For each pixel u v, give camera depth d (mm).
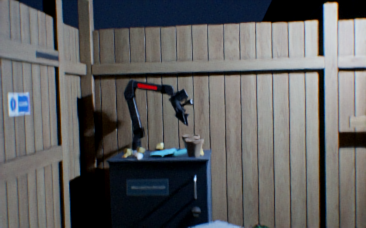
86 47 3060
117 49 3084
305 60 2935
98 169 3141
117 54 3086
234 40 3012
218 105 3044
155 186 2598
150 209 2609
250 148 3040
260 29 2993
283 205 3041
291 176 3026
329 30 2914
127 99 2906
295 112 3002
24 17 2105
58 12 2474
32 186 2153
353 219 3005
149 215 2611
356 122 2884
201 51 3035
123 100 3099
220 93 3039
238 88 3026
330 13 2907
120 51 3083
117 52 3085
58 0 2478
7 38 1937
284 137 3017
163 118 3082
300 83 2989
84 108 3083
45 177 2308
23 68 2084
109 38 3085
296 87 2992
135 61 3078
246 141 3040
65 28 2815
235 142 3047
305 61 2935
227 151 3055
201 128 3062
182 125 3073
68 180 2574
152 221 2611
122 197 2619
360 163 2982
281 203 3042
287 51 2985
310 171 3013
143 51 3069
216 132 3055
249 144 3040
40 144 2255
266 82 3008
